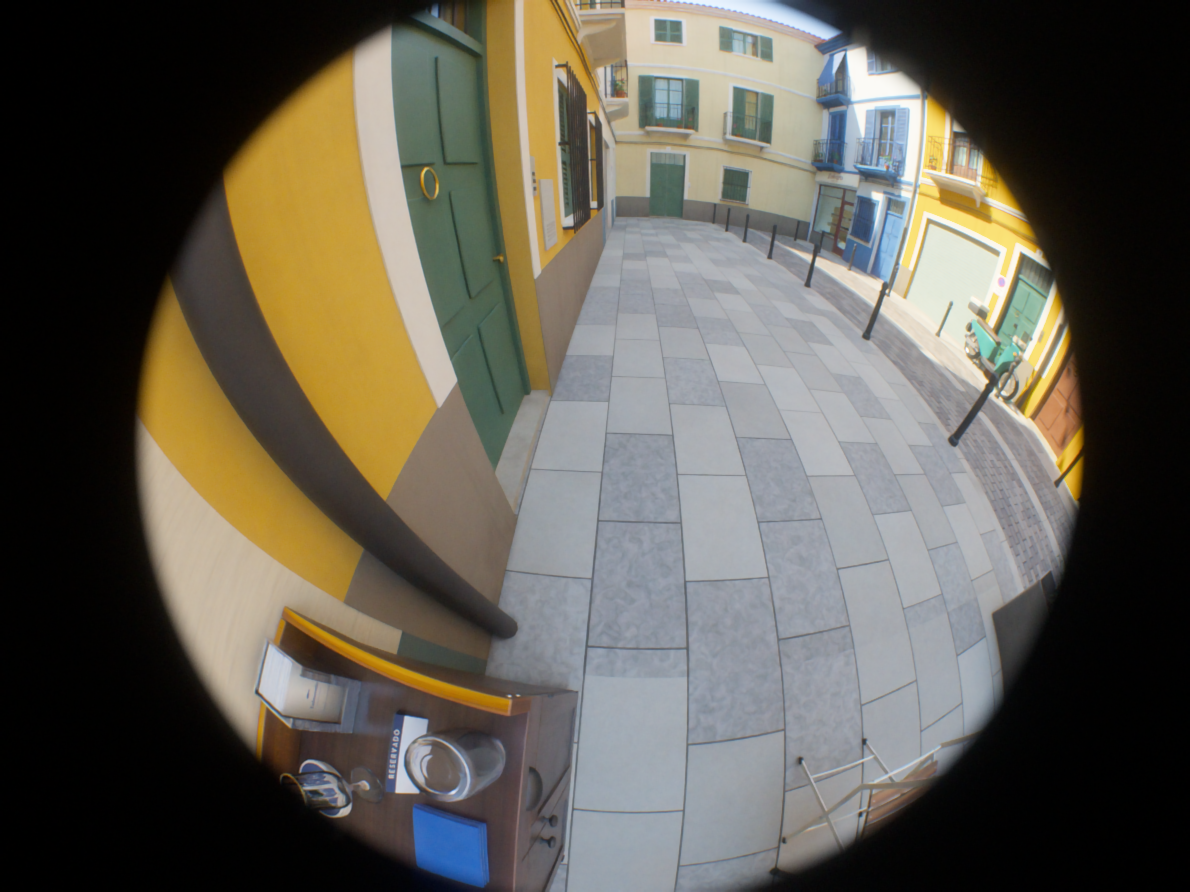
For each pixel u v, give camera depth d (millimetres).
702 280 4095
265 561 262
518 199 1249
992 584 882
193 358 139
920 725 546
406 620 605
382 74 213
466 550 972
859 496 1527
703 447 1836
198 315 110
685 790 651
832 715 760
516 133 980
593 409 2087
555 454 1818
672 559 1363
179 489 125
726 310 3304
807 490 1587
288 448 270
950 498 1416
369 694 281
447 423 860
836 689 840
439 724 274
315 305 352
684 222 9281
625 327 2932
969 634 752
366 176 350
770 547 1369
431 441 779
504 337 1642
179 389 123
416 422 712
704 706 899
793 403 2127
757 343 2759
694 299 3510
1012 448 1692
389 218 465
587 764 751
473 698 249
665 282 3957
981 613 797
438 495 815
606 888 301
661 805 611
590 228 3577
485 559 1122
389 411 603
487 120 886
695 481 1666
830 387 2290
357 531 411
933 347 3297
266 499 282
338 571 424
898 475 1609
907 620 963
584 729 856
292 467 285
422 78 421
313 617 335
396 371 616
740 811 541
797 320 3252
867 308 4047
